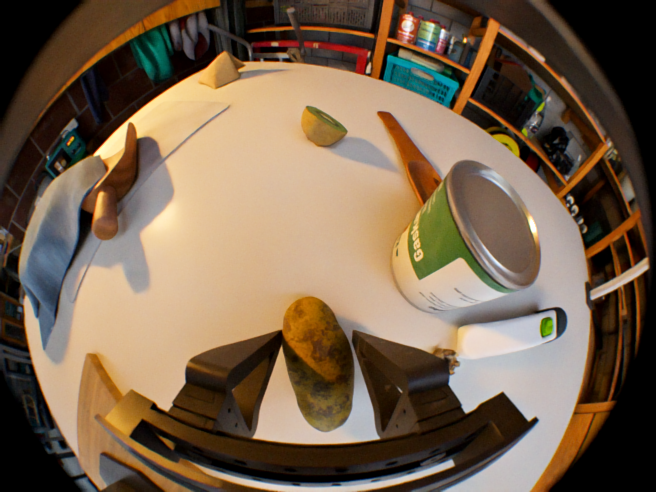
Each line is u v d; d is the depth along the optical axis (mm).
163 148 234
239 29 575
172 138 244
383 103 296
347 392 101
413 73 626
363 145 234
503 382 112
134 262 160
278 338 121
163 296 149
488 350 108
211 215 185
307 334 114
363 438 106
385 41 521
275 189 199
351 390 103
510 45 231
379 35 504
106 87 347
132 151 190
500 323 113
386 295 157
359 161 220
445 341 139
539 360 112
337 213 188
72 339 104
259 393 82
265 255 169
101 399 74
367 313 151
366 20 465
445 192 91
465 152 252
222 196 195
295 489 78
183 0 223
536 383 98
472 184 93
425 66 576
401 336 143
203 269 162
